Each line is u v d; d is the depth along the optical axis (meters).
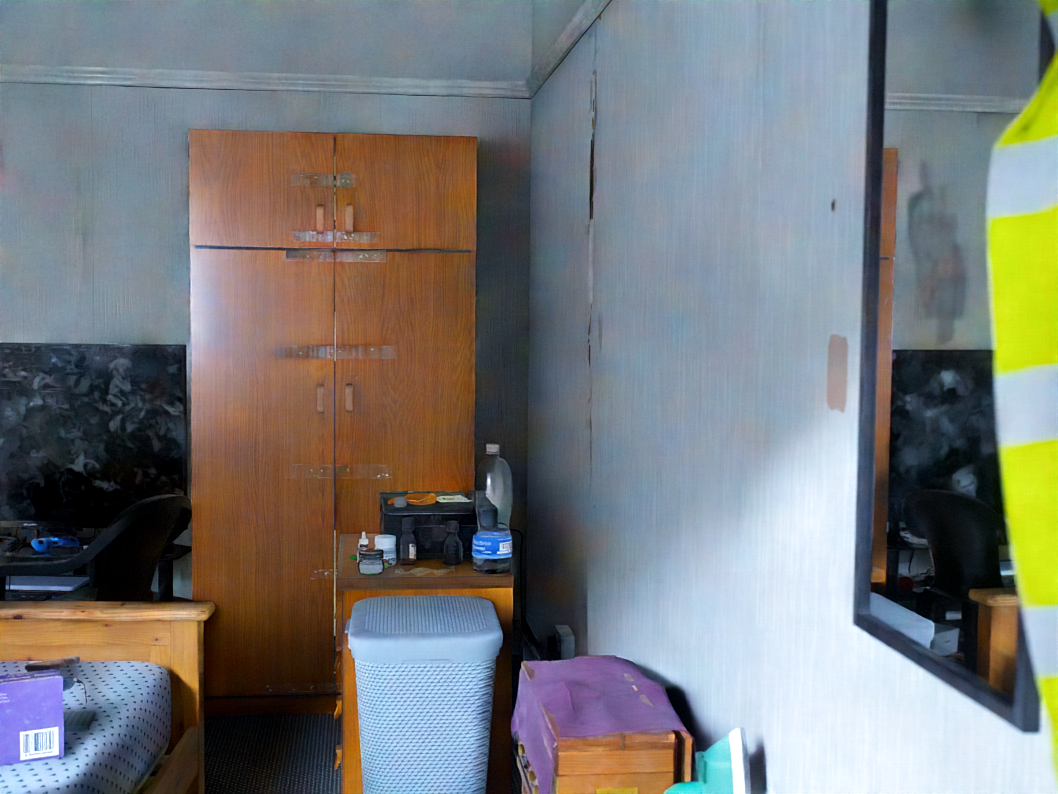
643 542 3.086
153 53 4.942
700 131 2.575
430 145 4.363
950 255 1.455
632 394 3.213
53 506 4.607
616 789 2.260
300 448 4.379
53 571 3.848
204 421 4.334
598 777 2.256
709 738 2.501
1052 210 0.957
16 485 4.607
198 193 4.282
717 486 2.448
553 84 4.539
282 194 4.315
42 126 4.910
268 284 4.329
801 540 1.982
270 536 4.387
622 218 3.340
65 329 4.971
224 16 4.964
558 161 4.422
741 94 2.298
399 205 4.364
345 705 3.287
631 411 3.225
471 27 5.080
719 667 2.432
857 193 1.761
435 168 4.370
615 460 3.426
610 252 3.499
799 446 1.991
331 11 5.011
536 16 4.982
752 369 2.231
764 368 2.164
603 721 2.339
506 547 3.317
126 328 4.998
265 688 4.419
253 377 4.344
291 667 4.425
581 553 3.949
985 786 1.398
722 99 2.418
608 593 3.519
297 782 3.809
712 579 2.481
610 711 2.387
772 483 2.121
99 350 4.564
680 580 2.729
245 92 4.993
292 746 4.122
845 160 1.804
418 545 3.474
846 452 1.799
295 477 4.383
